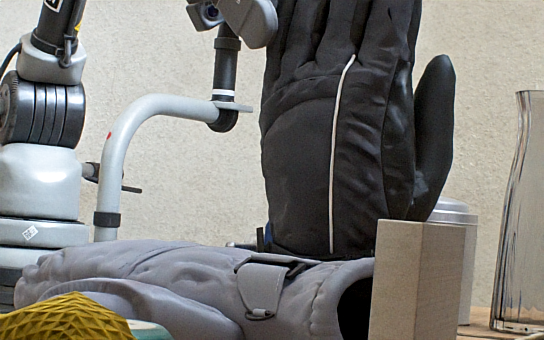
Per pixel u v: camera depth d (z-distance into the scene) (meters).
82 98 1.304
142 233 2.364
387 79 0.897
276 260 0.724
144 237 2.362
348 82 0.903
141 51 2.382
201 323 0.702
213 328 0.703
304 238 0.905
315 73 0.918
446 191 2.181
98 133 2.403
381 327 0.566
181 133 2.347
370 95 0.896
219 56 1.655
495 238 2.149
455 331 0.680
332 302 0.672
